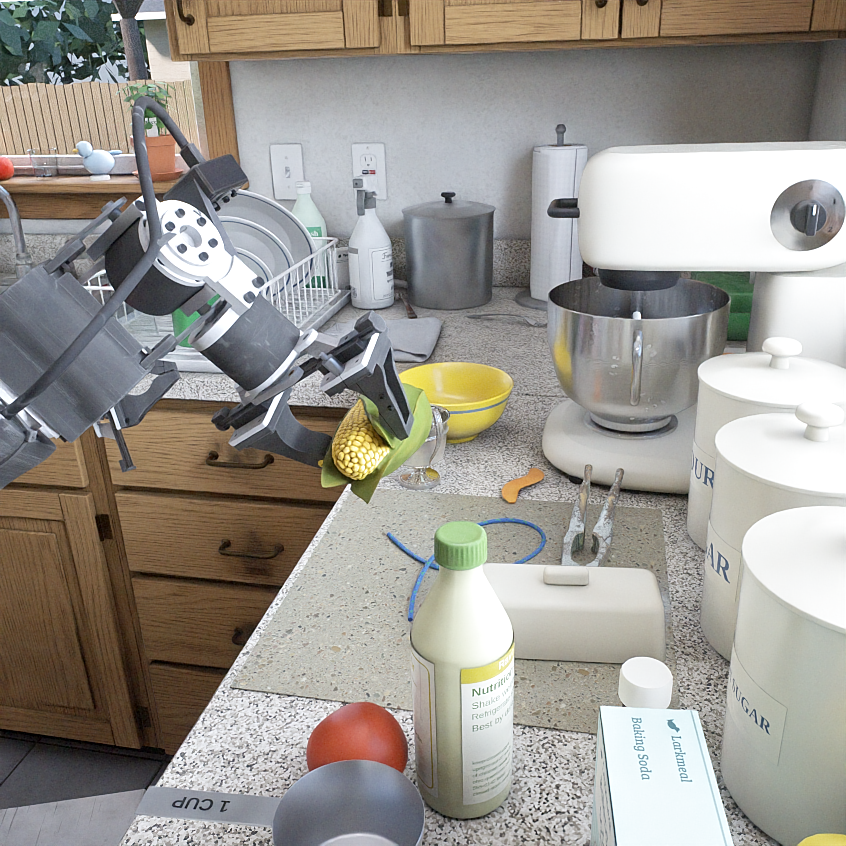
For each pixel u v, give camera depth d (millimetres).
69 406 501
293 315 1528
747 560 484
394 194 1762
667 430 967
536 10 1276
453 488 939
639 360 838
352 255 1604
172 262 500
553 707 615
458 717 492
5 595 1587
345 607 736
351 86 1695
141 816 537
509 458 1006
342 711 534
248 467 1315
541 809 533
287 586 771
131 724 1650
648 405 904
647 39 1278
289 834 486
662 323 856
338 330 1500
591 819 525
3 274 1927
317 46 1363
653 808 389
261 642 694
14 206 1838
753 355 793
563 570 665
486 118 1665
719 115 1577
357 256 1597
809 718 458
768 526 514
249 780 561
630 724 439
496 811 532
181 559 1460
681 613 716
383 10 1338
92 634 1576
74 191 1824
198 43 1400
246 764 574
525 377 1262
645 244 864
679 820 383
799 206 808
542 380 1249
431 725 502
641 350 838
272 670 661
